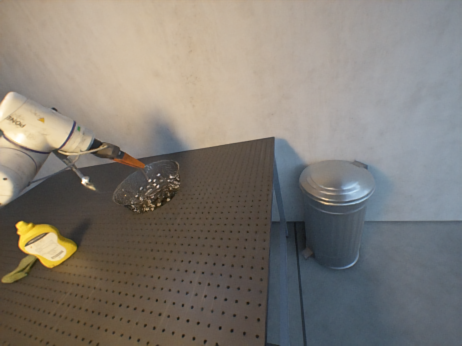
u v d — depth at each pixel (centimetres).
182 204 72.1
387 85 81.2
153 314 42.3
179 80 100.4
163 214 70.6
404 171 102.8
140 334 39.8
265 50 83.5
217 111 106.2
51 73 115.7
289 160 115.0
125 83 108.5
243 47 84.7
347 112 91.3
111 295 49.3
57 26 97.6
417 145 93.2
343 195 80.6
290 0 71.9
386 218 125.2
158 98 109.6
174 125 118.4
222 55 88.5
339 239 95.8
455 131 85.8
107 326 43.2
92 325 44.8
